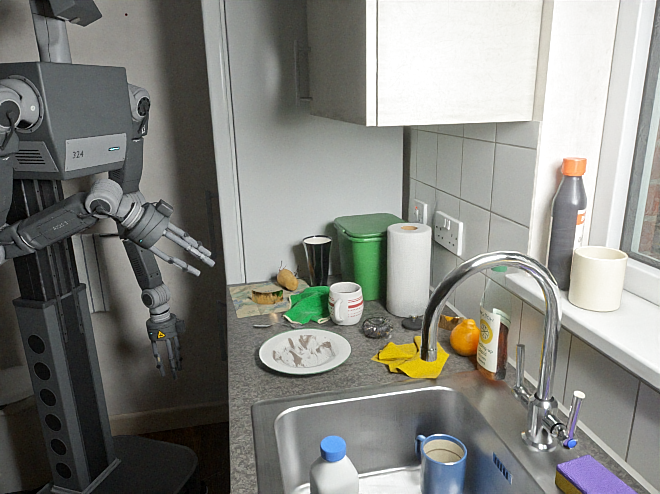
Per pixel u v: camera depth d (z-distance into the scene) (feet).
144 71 6.135
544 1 2.858
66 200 3.724
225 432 7.415
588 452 2.607
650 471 2.351
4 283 6.486
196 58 6.215
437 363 3.452
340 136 4.970
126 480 5.359
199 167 6.587
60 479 5.169
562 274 2.982
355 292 4.020
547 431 2.546
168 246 6.791
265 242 5.114
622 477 2.434
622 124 2.898
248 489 2.415
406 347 3.717
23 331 4.698
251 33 4.540
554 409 2.562
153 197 6.572
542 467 2.500
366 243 4.368
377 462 3.227
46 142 3.756
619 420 2.521
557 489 2.361
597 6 2.835
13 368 6.516
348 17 3.050
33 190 4.368
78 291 4.910
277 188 4.985
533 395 2.635
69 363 4.863
